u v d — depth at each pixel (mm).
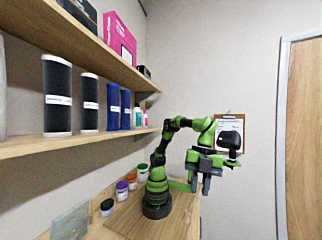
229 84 925
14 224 384
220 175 277
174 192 766
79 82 543
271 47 842
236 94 910
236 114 874
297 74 802
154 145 1135
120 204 667
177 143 1062
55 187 468
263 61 856
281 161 816
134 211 602
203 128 301
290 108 812
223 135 458
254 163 876
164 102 1099
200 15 993
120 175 830
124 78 672
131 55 679
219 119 910
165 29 1092
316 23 778
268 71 847
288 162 818
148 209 561
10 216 375
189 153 293
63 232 485
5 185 361
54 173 462
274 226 846
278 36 831
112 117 557
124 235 484
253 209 882
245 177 895
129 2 901
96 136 375
